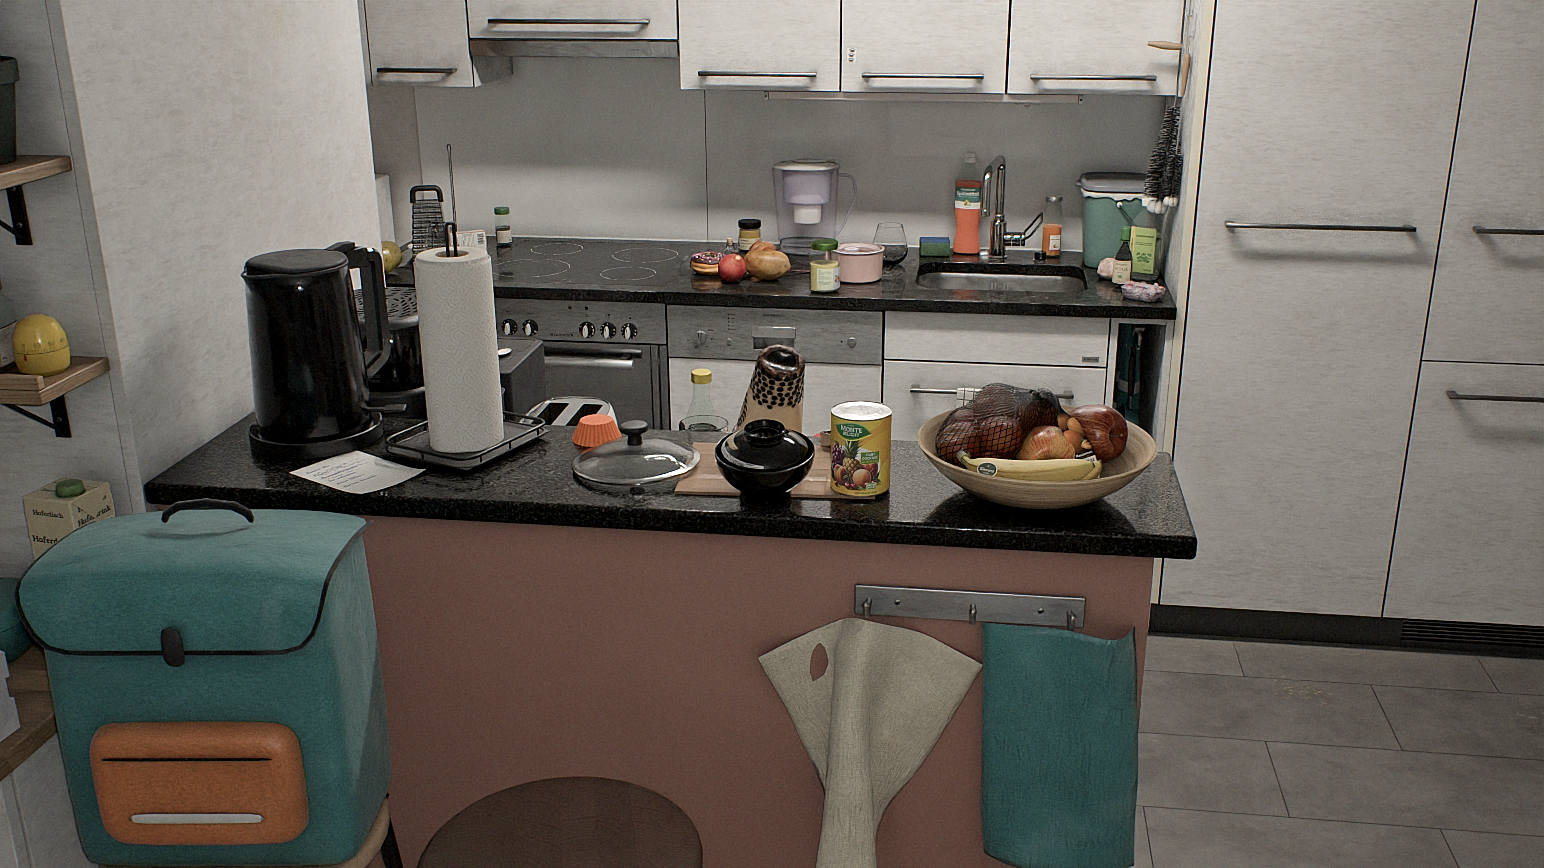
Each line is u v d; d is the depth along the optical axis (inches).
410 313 87.36
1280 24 126.58
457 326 73.85
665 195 162.67
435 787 78.30
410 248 156.68
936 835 74.84
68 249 69.40
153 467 74.32
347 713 63.31
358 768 64.79
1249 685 139.64
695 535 70.94
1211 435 140.00
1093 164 154.89
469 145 163.92
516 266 152.61
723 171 160.81
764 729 74.14
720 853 77.13
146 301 73.04
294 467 75.34
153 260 73.49
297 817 62.83
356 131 96.43
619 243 163.05
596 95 159.94
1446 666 142.98
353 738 64.09
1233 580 144.73
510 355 90.72
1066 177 155.75
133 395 72.27
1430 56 125.75
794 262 153.78
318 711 62.08
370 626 66.92
